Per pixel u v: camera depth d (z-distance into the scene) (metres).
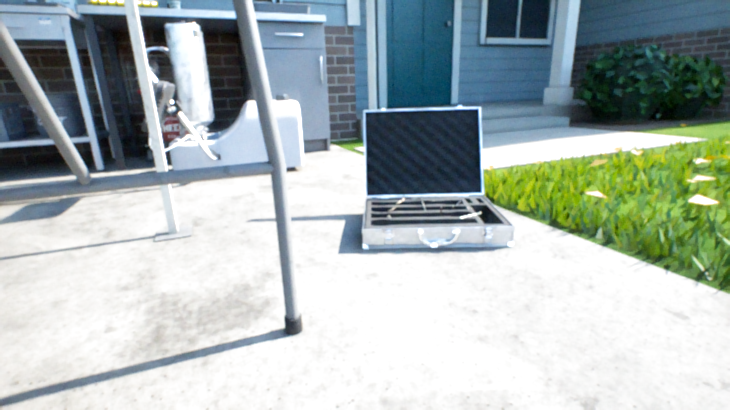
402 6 4.439
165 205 1.133
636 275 0.835
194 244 1.088
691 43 4.194
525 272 0.864
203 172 0.547
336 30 2.998
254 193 1.615
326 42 2.992
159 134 1.078
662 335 0.637
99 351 0.643
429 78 4.816
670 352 0.597
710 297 0.742
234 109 2.858
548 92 4.096
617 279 0.821
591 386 0.535
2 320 0.743
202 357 0.620
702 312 0.696
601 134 2.996
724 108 4.009
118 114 2.583
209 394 0.543
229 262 0.965
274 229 1.186
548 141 2.727
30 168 2.374
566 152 2.278
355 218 1.262
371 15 2.967
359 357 0.608
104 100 2.066
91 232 1.212
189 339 0.667
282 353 0.623
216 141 1.861
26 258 1.030
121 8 1.968
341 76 3.108
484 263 0.914
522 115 3.819
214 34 2.681
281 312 0.739
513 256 0.947
